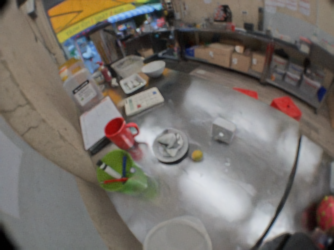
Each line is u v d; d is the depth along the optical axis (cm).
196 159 32.4
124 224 41.2
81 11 174.5
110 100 61.5
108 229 29.3
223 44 194.9
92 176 47.5
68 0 107.7
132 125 37.4
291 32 106.0
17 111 15.9
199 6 205.5
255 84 171.0
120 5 275.3
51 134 27.8
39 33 71.2
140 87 66.5
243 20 166.1
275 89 154.2
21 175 11.8
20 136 18.0
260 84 168.9
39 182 17.3
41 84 51.8
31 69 40.3
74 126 83.8
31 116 20.5
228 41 192.7
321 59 57.4
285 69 135.8
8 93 11.7
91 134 46.8
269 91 154.0
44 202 14.4
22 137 18.9
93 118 54.3
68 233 13.6
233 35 208.5
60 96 87.7
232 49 175.0
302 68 102.3
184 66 251.4
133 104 55.2
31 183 14.0
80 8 167.3
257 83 171.9
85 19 231.9
